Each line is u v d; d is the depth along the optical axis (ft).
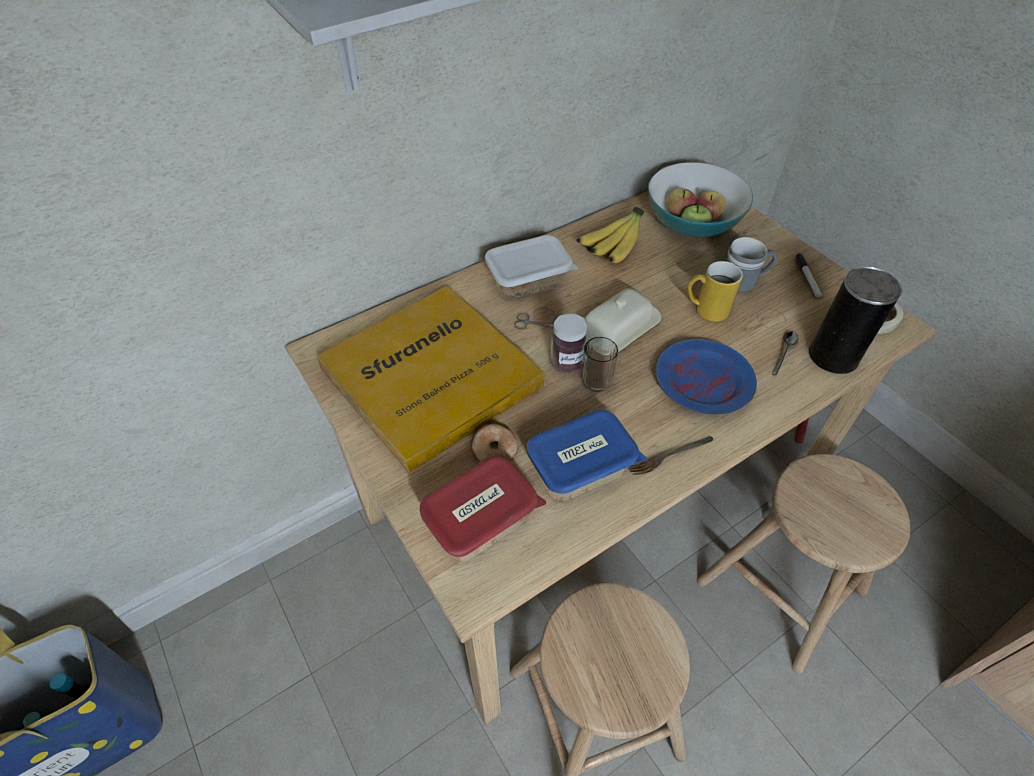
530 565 3.654
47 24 2.868
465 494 3.674
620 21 4.540
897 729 5.348
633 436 4.194
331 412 4.325
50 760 4.661
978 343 6.003
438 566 3.653
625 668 4.236
